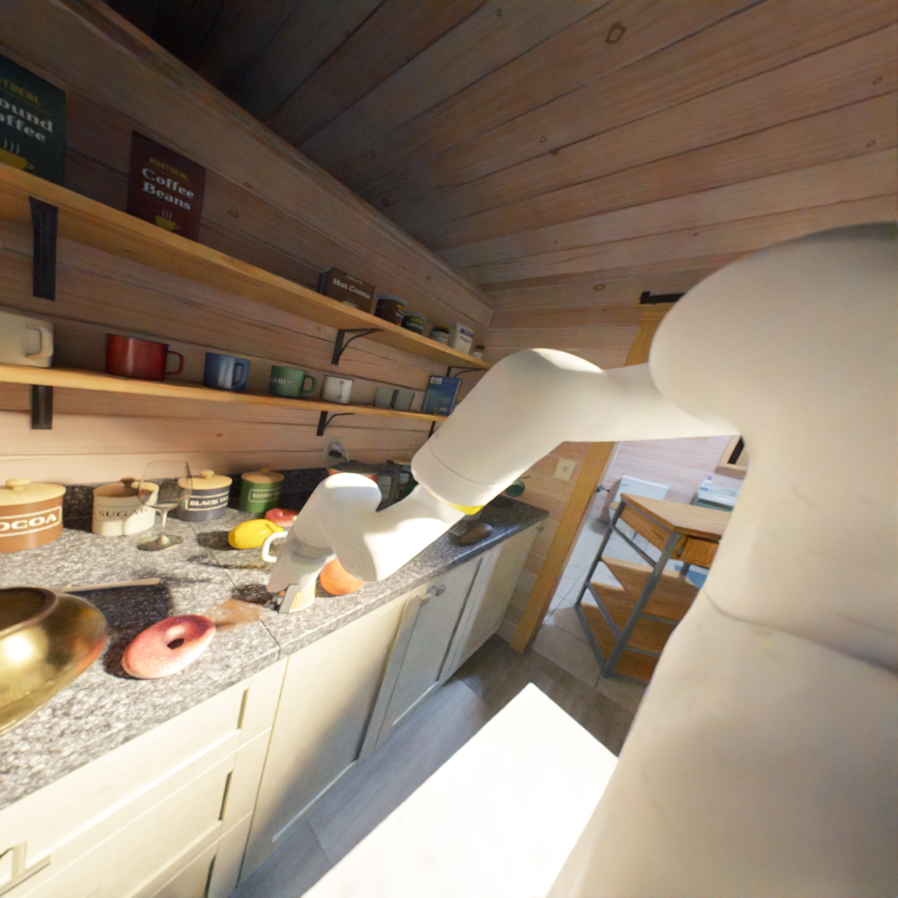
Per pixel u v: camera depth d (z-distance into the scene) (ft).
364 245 3.076
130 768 1.171
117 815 1.176
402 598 2.204
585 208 3.448
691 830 0.230
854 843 0.185
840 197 2.576
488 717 3.571
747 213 2.916
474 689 3.898
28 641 0.909
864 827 0.187
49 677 0.921
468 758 1.104
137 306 2.081
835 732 0.229
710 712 0.272
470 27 2.546
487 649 4.587
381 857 0.834
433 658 3.149
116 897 1.328
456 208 4.086
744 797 0.220
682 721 0.278
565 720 1.307
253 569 1.933
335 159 4.149
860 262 0.275
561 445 4.330
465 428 0.706
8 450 1.894
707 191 2.888
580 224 3.629
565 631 5.275
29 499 1.709
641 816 0.259
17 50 1.493
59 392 1.962
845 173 2.446
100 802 1.131
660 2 2.087
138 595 1.572
